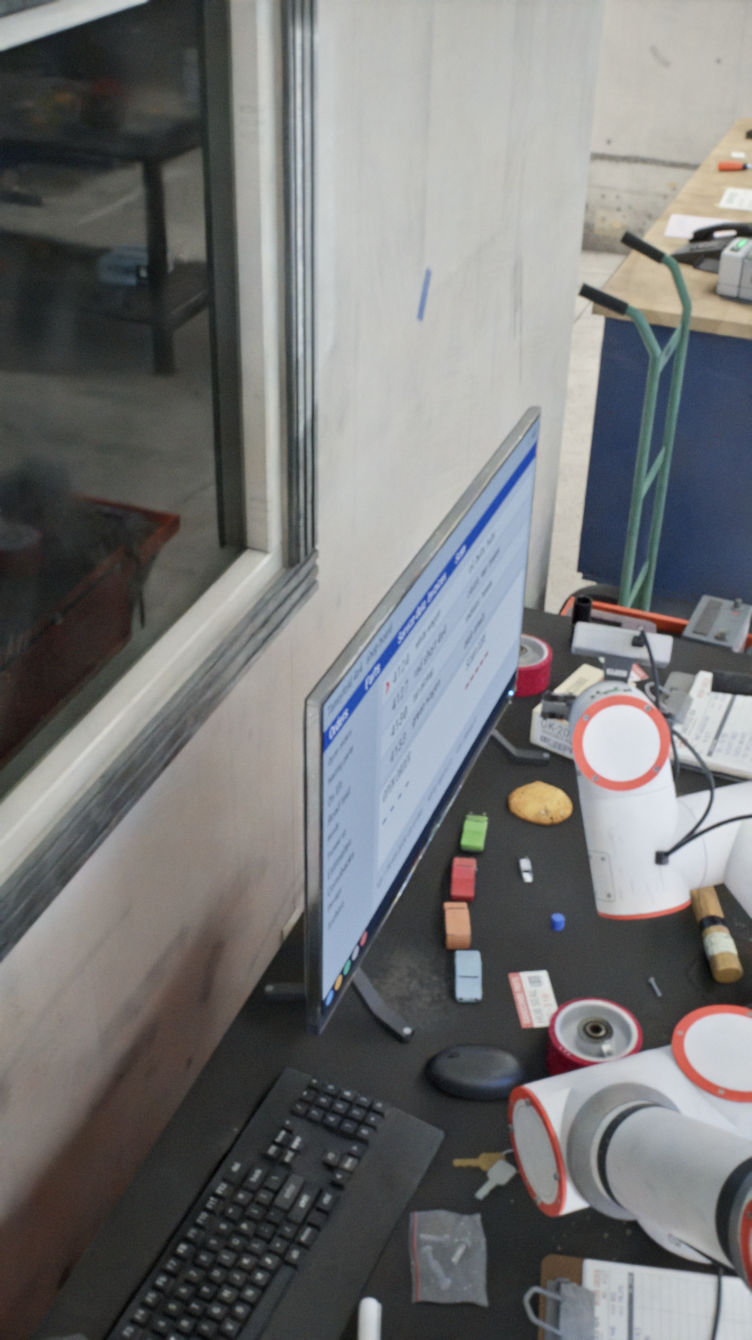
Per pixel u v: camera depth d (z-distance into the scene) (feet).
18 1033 6.111
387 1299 4.633
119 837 6.590
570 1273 4.707
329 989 5.254
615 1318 4.568
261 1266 4.640
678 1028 4.640
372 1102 5.185
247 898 8.300
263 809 8.222
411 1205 4.918
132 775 6.454
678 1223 3.740
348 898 5.222
